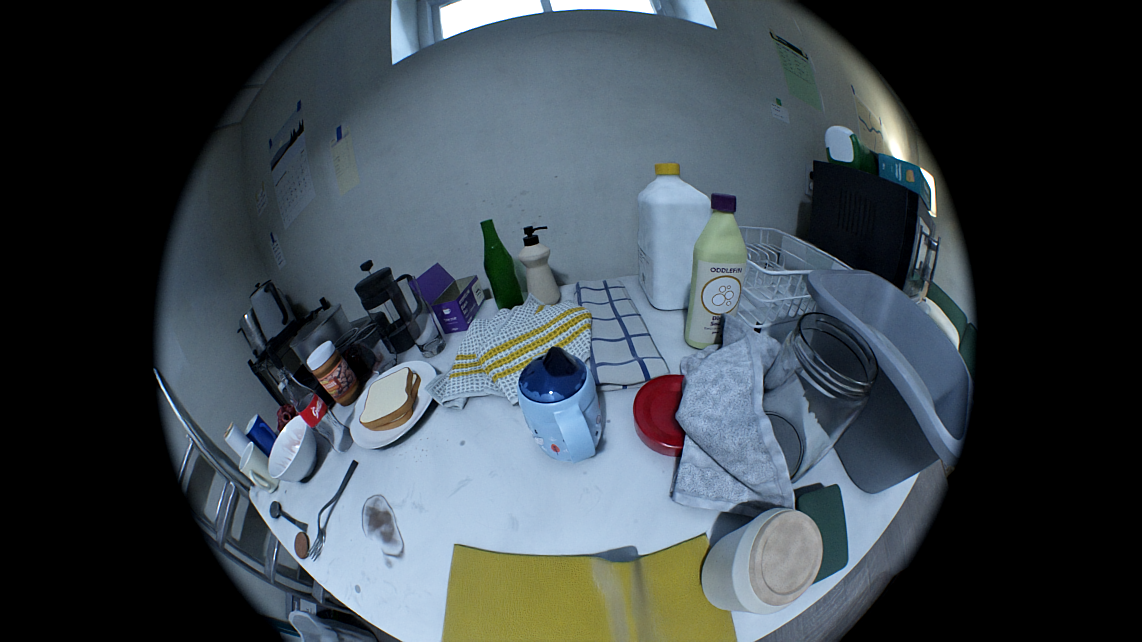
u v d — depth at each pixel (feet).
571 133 1.361
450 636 0.248
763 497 0.416
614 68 0.982
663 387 0.888
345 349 1.369
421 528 0.579
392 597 0.322
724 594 0.229
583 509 0.624
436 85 0.960
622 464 0.728
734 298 0.887
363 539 0.490
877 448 0.225
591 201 1.702
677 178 1.084
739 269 0.804
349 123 0.931
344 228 1.578
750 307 1.292
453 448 0.870
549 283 1.598
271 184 0.884
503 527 0.597
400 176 1.415
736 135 1.216
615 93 1.134
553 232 1.853
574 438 0.553
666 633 0.238
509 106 1.191
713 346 0.979
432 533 0.568
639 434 0.781
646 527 0.537
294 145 0.760
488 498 0.686
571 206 1.726
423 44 0.821
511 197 1.659
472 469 0.785
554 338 1.211
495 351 1.176
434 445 0.888
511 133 1.337
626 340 1.196
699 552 0.419
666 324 1.306
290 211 1.234
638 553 0.476
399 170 1.380
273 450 0.584
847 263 1.000
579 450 0.557
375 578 0.365
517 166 1.508
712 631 0.193
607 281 1.767
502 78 1.022
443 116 1.164
